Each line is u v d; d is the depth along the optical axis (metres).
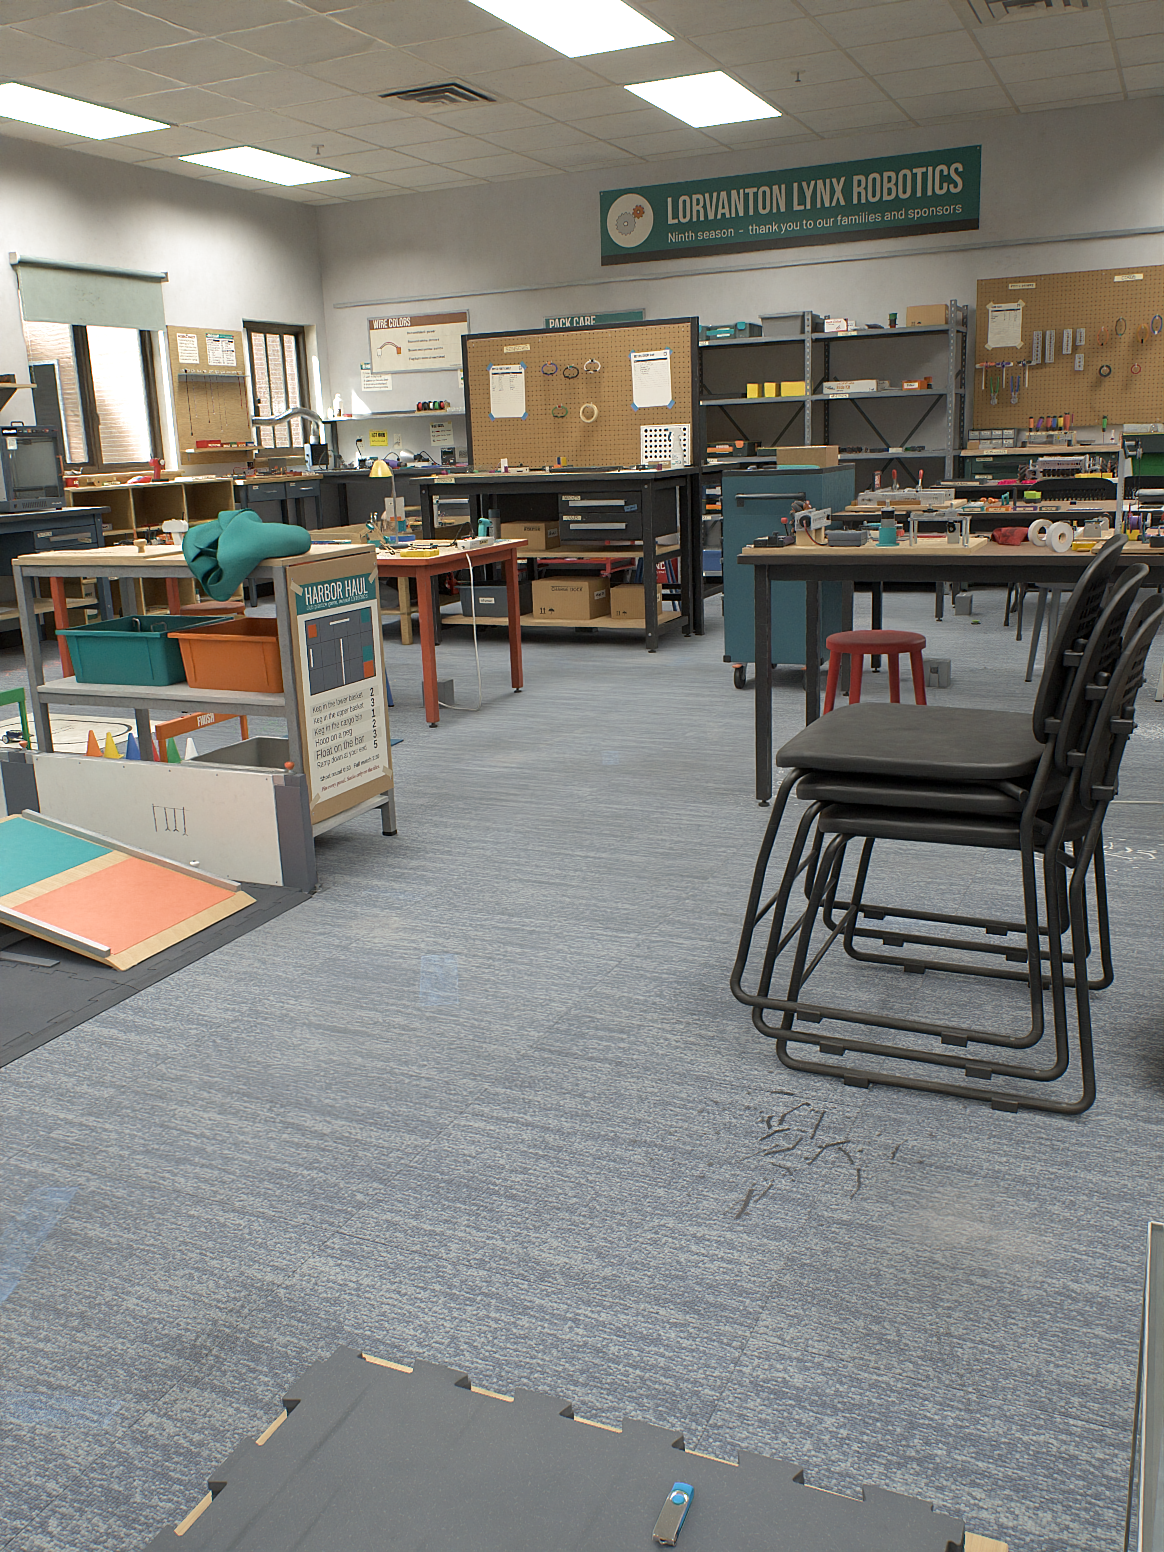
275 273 9.874
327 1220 1.906
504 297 9.790
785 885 2.224
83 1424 1.522
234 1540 1.092
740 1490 1.122
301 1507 1.123
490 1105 2.217
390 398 10.387
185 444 9.095
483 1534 1.088
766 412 9.181
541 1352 1.612
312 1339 1.653
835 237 8.712
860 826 2.167
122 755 4.899
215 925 3.083
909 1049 2.185
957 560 3.463
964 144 8.268
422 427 10.329
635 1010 2.560
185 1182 2.021
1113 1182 1.918
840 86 7.281
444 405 10.009
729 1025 2.478
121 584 3.958
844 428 8.985
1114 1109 2.120
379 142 8.180
